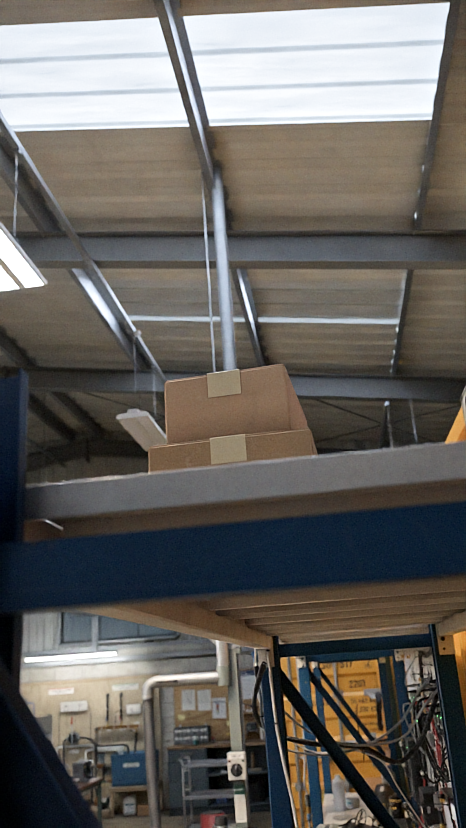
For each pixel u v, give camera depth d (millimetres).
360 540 422
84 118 5729
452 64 4905
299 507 610
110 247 6815
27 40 5031
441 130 5507
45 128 5878
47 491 521
